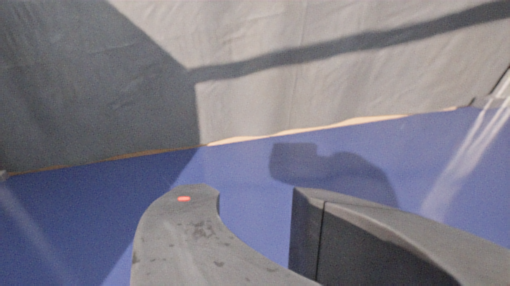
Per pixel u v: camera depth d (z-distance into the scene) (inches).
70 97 23.97
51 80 23.09
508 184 15.98
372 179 17.99
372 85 24.05
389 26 21.21
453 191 16.06
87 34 21.28
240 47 22.05
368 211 2.63
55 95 23.91
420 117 23.96
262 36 21.14
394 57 22.56
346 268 2.77
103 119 25.88
